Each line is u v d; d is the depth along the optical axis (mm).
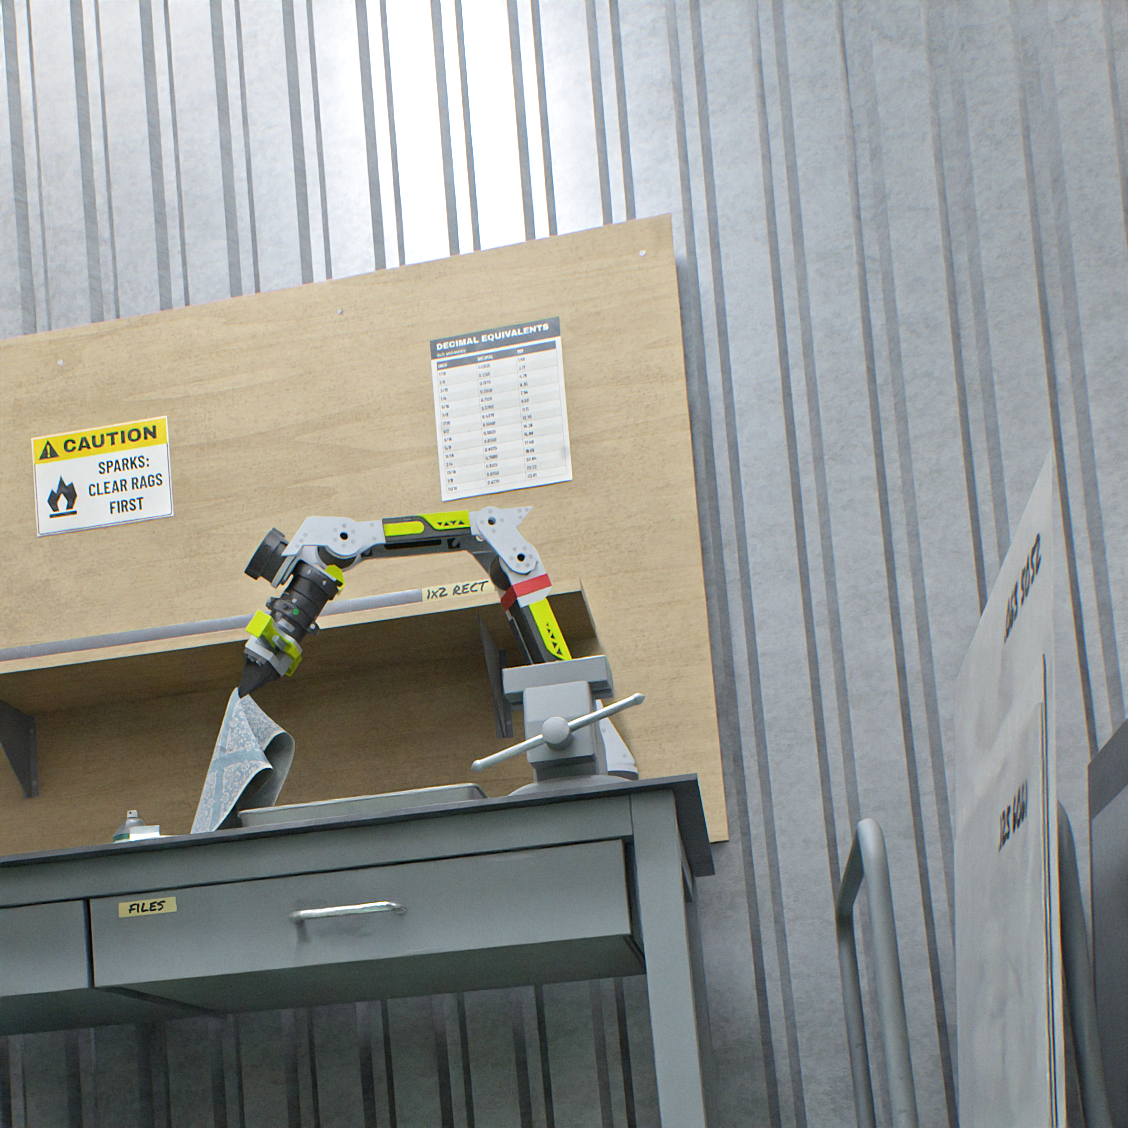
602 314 2883
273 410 2996
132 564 3024
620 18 3004
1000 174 2834
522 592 2390
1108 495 2744
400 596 2667
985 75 2857
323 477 2962
